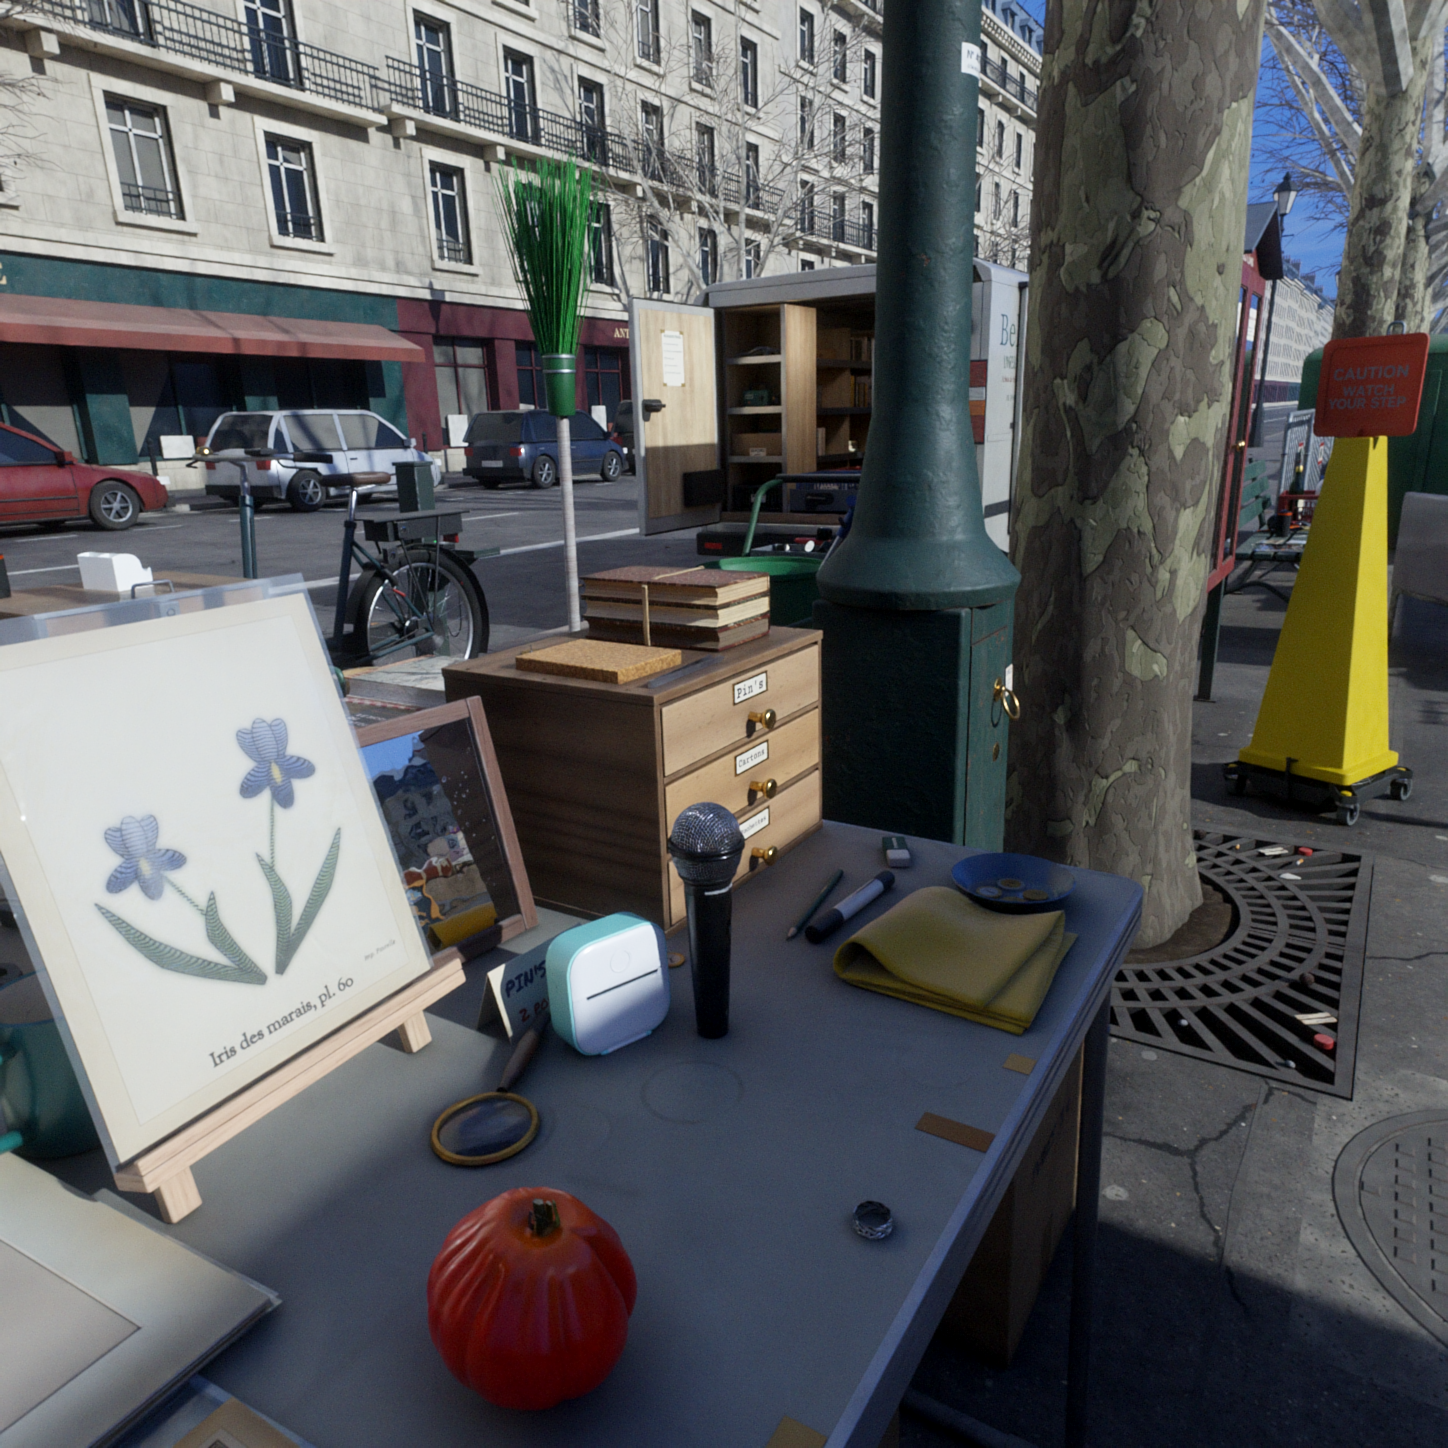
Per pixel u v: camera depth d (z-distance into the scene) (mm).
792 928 920
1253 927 2442
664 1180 631
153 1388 494
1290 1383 1326
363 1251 586
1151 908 2381
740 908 974
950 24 1503
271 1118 700
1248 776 3205
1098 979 856
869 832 1143
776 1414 485
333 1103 713
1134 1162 1702
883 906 970
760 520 6844
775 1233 588
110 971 598
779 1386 498
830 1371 505
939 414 1636
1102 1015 1014
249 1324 536
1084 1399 1155
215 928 651
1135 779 2316
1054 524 2268
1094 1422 1278
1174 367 2100
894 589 1629
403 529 4141
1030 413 2323
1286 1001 2171
